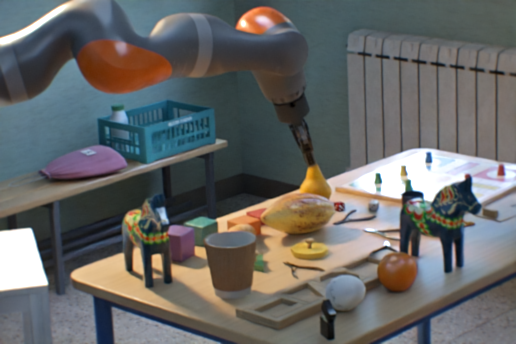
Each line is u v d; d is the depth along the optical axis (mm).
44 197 4829
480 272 2957
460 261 2983
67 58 3085
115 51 2997
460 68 5031
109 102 5410
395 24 5264
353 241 3174
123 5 5386
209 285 2955
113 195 5497
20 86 3000
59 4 5170
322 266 3032
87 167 4984
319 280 2903
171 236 3087
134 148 5180
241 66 3166
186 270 3046
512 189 3460
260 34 3166
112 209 5504
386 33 5217
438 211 2942
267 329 2721
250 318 2758
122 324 4686
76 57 3040
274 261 3074
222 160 5892
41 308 3014
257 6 5713
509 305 4693
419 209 2976
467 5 5029
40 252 5030
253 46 3154
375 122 5264
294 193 3226
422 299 2830
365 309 2794
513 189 3464
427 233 2975
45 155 5231
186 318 2807
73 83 5273
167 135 5489
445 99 5024
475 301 4739
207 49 3122
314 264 3046
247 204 5843
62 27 3038
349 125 5354
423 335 3923
